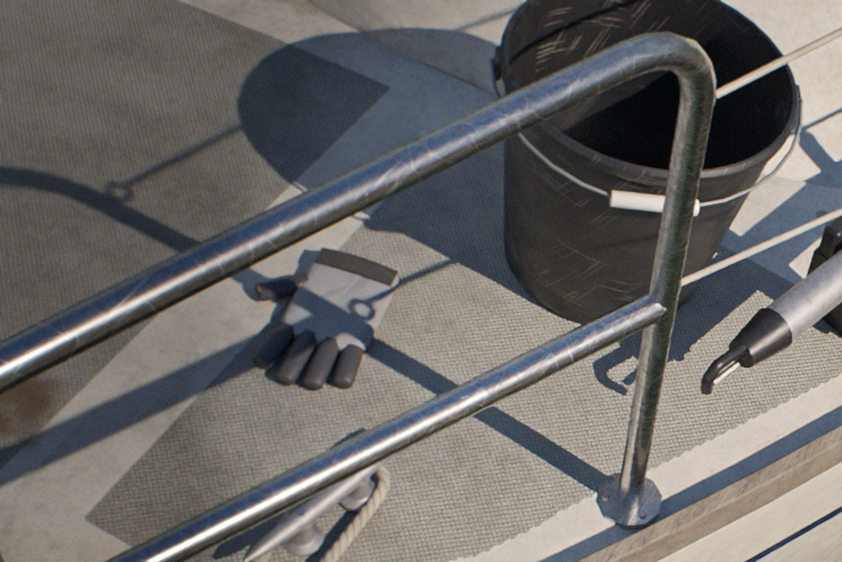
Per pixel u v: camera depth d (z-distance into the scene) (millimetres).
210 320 1654
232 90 1880
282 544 1521
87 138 1795
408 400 1656
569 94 1073
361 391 1648
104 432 1539
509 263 1786
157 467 1533
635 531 1655
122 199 1742
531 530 1617
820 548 2037
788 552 1931
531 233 1698
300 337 1648
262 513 1190
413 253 1776
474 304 1752
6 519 1456
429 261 1775
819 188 1995
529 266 1740
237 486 1544
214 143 1820
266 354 1625
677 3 1749
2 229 1689
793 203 1969
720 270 1876
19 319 1612
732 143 1794
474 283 1770
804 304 1716
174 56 1903
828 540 2026
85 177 1754
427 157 1007
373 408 1638
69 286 1650
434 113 1917
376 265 1725
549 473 1658
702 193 1607
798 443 1774
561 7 1708
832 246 1796
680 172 1272
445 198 1837
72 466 1507
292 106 1880
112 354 1602
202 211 1750
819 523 1901
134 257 1691
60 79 1853
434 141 1012
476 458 1640
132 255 1692
